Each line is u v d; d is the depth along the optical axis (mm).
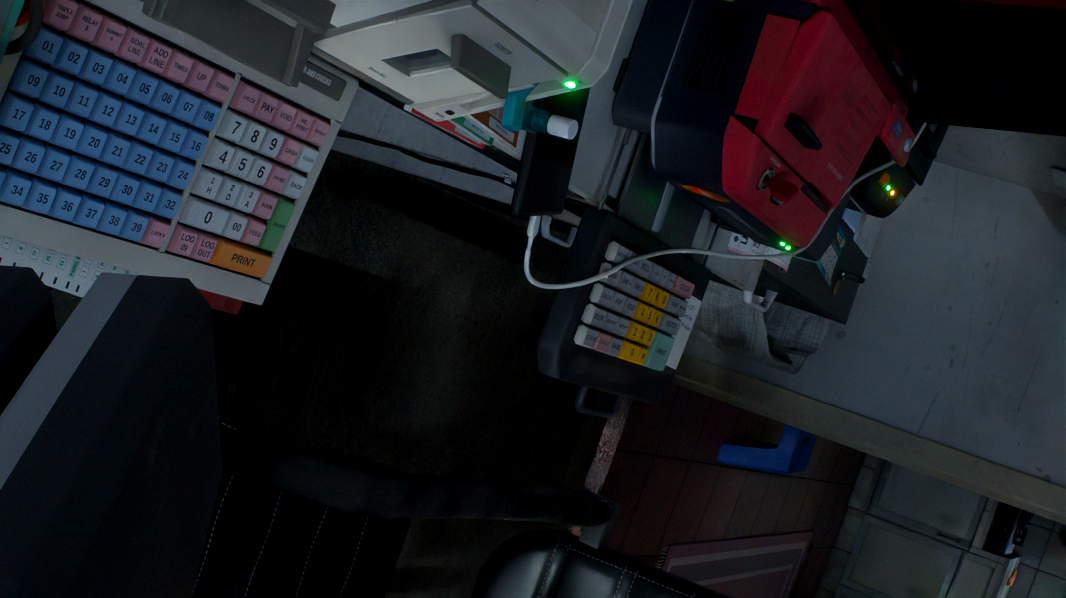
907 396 2908
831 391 2989
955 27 1051
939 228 2936
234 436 1125
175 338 93
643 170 1173
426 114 832
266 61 675
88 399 82
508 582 1605
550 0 721
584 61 777
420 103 826
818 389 3004
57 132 668
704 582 4327
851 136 1198
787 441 3976
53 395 82
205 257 802
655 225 1228
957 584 5618
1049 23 989
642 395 1298
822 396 2997
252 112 791
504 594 1605
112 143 702
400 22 693
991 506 5597
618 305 1158
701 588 1556
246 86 773
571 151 1064
